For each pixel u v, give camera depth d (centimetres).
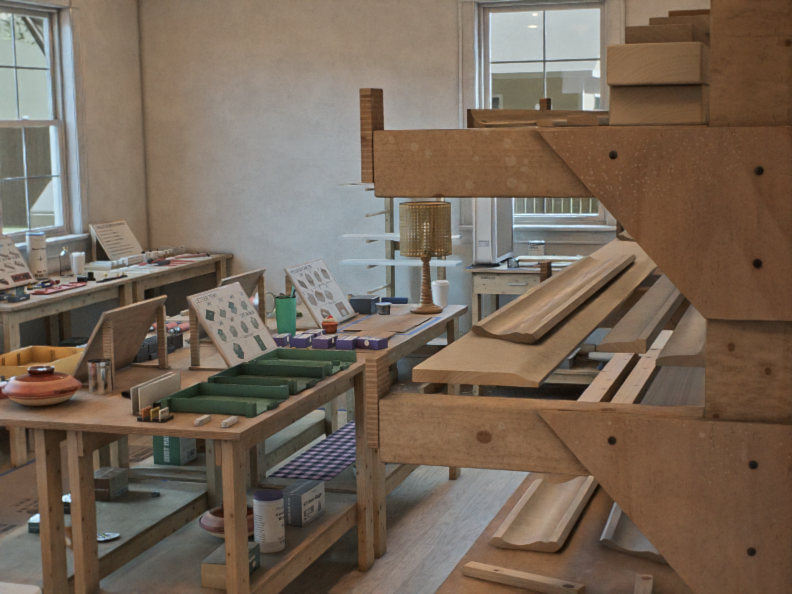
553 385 861.7
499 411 122.7
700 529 117.2
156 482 545.0
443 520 578.1
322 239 898.8
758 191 111.7
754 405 115.5
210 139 914.0
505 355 140.7
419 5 855.5
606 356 816.9
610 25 819.0
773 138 110.7
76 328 849.3
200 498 525.2
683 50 119.8
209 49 904.9
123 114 900.7
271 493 454.8
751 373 115.2
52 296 704.1
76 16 837.4
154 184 932.1
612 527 164.5
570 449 119.9
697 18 138.2
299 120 891.9
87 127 856.3
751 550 115.9
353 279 895.9
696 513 117.2
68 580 431.9
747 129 111.3
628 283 204.2
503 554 159.3
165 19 911.9
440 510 593.0
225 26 899.0
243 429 389.0
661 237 114.7
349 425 640.5
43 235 777.9
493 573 149.7
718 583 117.4
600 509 176.9
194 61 909.6
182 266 846.7
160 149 926.9
